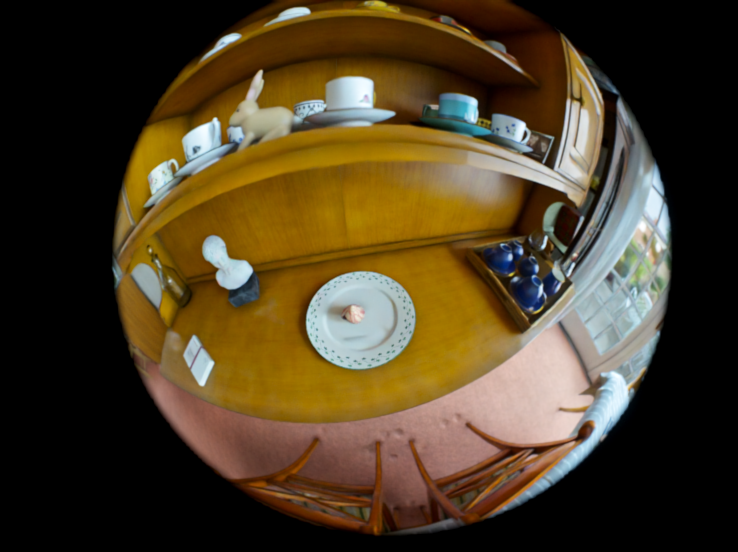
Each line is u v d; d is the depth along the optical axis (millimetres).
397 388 267
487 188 523
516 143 179
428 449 496
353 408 229
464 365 299
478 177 483
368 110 122
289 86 188
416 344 342
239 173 110
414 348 335
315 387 250
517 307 362
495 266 489
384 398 250
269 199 352
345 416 213
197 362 170
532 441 330
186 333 218
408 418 666
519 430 453
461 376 280
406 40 120
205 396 121
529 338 326
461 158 172
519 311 352
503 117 176
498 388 748
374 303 414
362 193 430
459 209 558
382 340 341
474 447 455
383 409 232
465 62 165
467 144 157
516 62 106
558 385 601
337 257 535
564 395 504
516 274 501
